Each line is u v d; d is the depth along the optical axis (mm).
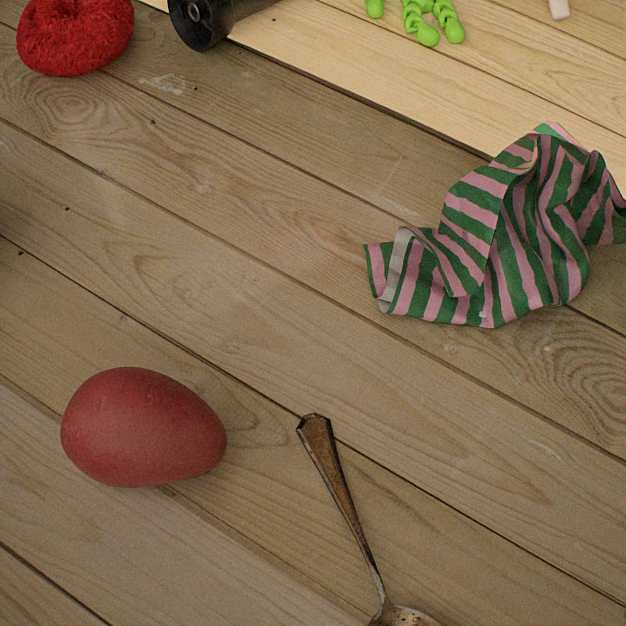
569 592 531
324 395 598
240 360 611
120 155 703
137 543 545
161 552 543
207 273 647
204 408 545
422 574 537
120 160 701
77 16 735
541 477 569
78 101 734
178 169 696
